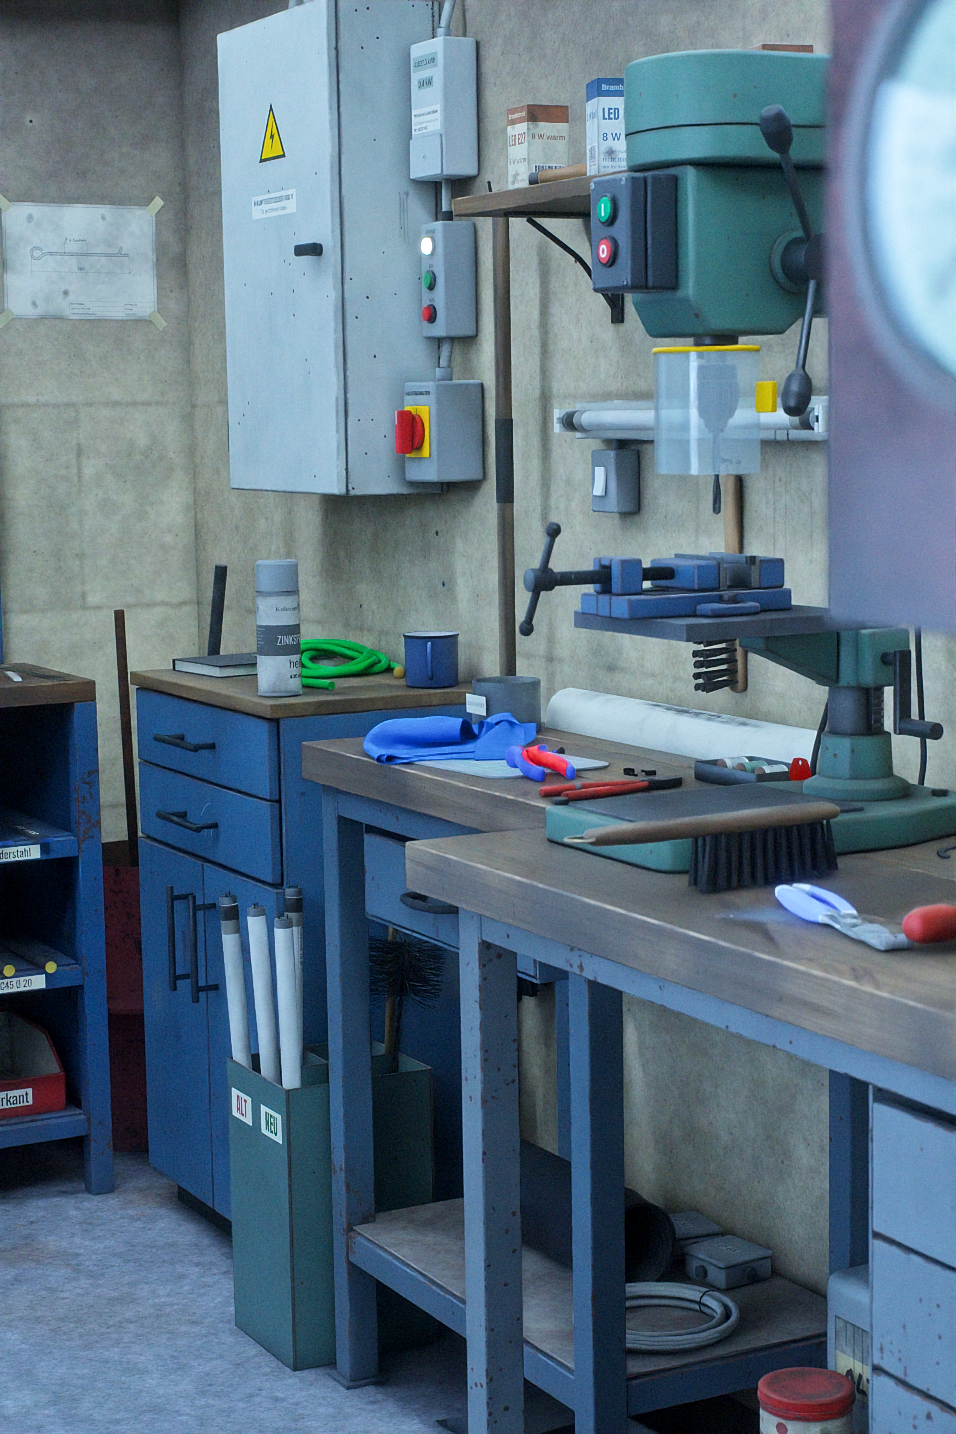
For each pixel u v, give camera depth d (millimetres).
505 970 2588
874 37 552
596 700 3434
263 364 4068
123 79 4731
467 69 3751
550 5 3566
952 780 2901
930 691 2924
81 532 4780
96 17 4695
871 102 554
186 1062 4096
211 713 3892
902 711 2539
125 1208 4267
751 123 2403
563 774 3034
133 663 4854
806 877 2378
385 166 3836
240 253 4117
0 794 4708
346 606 4305
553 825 2581
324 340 3858
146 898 4205
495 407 3651
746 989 2072
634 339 3434
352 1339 3466
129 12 4724
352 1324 3464
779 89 2413
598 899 2289
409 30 3832
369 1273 3393
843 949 2062
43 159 4675
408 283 3873
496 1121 2601
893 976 1963
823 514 3083
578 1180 2866
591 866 2453
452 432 3799
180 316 4830
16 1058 4585
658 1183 3539
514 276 3712
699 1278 3192
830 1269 3063
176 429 4848
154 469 4836
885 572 622
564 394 3610
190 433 4863
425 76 3777
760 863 2331
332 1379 3499
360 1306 3467
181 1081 4122
